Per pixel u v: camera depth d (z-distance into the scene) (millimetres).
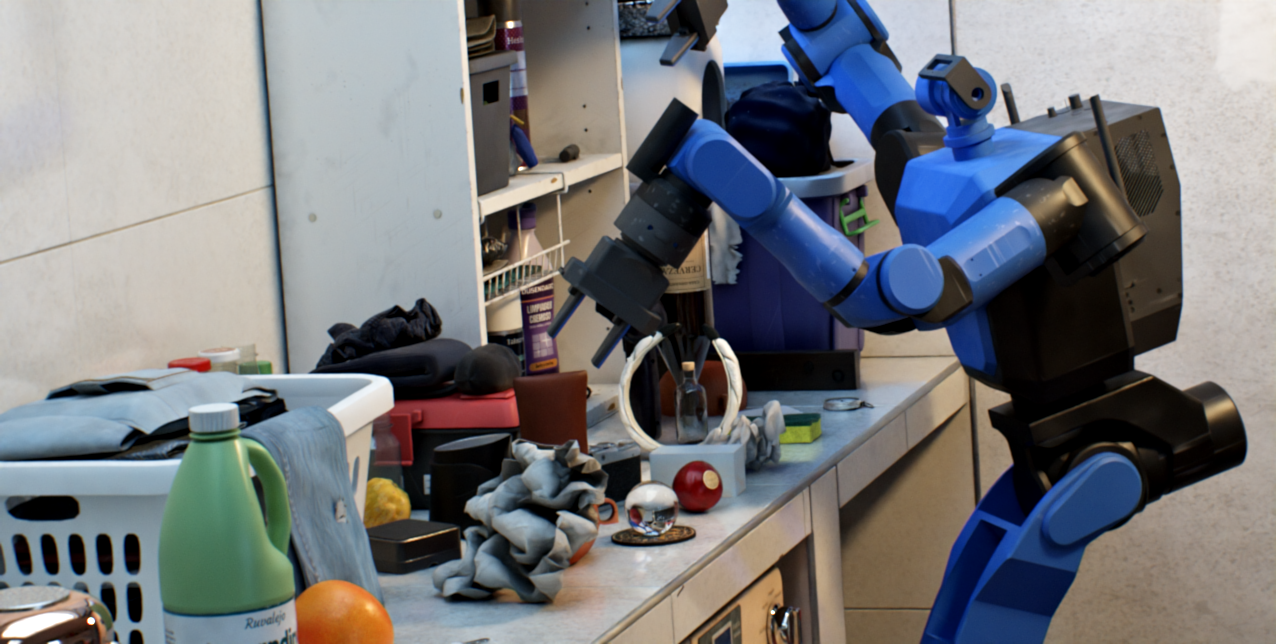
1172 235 4177
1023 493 4270
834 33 4556
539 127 4648
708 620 3696
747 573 3736
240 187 4045
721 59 4773
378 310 4113
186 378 3321
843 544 4920
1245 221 4707
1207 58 4694
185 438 3289
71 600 2674
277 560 2828
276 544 2877
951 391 4729
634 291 3774
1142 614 4815
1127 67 4725
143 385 3295
